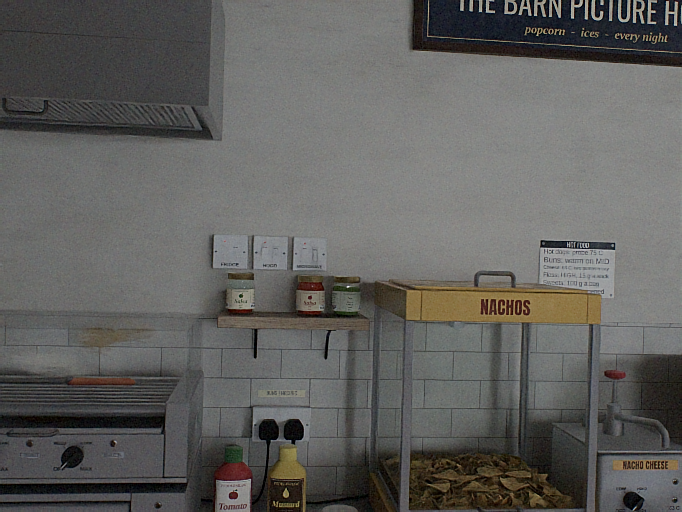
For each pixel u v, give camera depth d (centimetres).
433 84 191.8
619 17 196.4
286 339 187.3
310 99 188.2
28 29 136.0
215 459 185.6
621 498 158.8
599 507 158.6
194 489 157.1
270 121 187.0
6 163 179.8
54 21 136.5
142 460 138.3
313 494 188.5
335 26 188.7
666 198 199.5
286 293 188.0
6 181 179.8
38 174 180.7
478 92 193.2
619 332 197.5
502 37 192.8
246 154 186.4
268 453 181.9
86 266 182.2
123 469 137.9
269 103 187.0
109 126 177.9
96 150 182.2
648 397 198.7
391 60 190.5
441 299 143.6
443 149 192.3
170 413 138.8
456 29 191.3
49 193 181.0
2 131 179.6
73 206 181.7
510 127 194.3
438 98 192.0
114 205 182.8
